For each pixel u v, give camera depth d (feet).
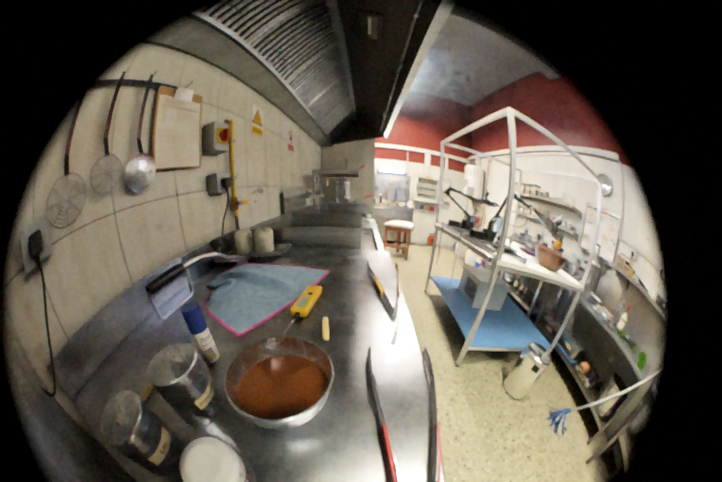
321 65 2.011
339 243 2.770
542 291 5.982
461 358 4.473
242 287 1.715
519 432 2.715
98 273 0.824
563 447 1.833
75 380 0.518
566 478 1.142
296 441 0.658
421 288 8.348
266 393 0.751
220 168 2.085
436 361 4.830
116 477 0.351
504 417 3.146
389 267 2.116
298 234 2.765
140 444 0.345
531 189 5.299
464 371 4.457
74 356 0.545
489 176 8.915
